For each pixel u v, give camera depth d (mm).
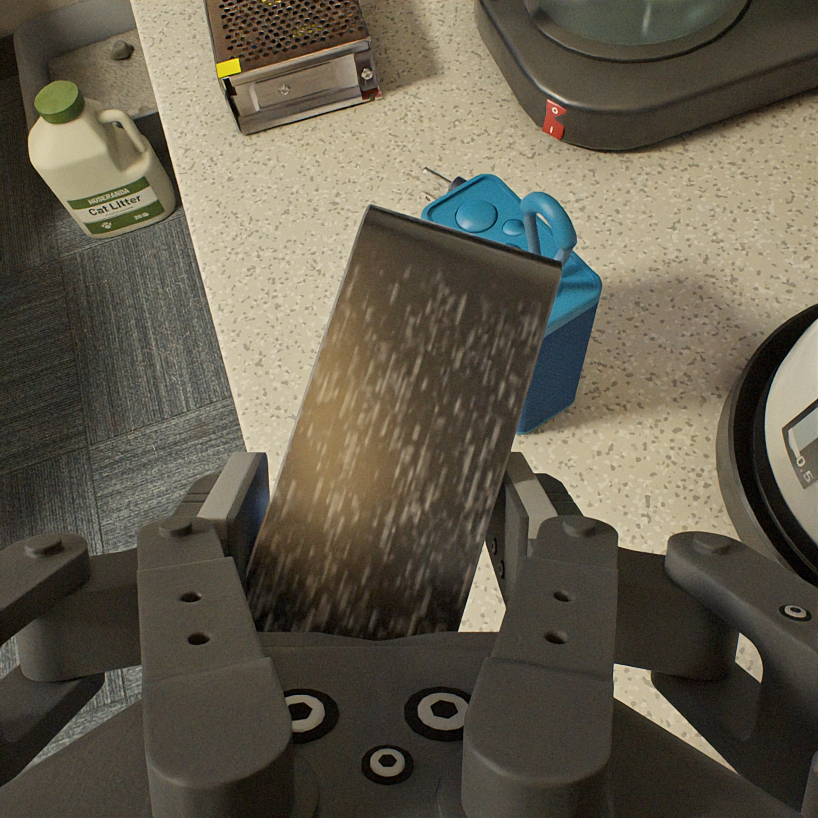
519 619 82
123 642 111
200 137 491
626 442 363
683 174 425
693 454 356
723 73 405
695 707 106
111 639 110
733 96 413
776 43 409
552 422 372
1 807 64
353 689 79
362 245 140
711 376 371
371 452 135
